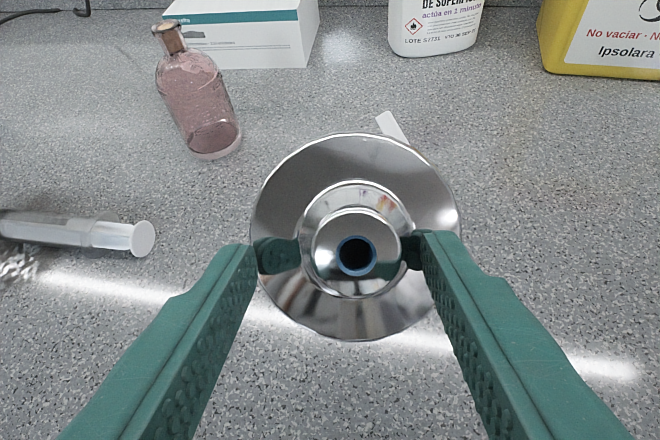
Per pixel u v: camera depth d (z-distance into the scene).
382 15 0.477
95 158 0.352
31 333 0.245
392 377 0.209
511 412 0.059
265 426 0.200
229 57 0.417
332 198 0.126
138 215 0.302
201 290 0.099
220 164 0.331
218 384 0.215
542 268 0.241
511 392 0.060
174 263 0.270
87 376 0.225
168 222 0.295
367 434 0.193
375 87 0.380
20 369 0.231
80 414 0.063
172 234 0.287
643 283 0.229
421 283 0.134
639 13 0.306
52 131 0.387
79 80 0.447
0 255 0.289
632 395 0.192
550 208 0.270
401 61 0.406
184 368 0.074
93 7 0.576
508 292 0.087
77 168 0.346
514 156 0.305
